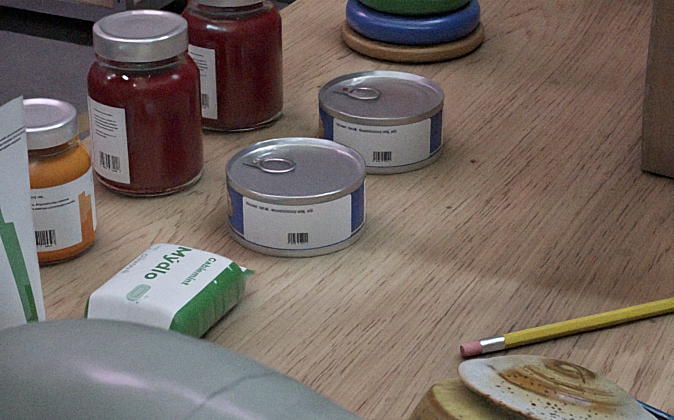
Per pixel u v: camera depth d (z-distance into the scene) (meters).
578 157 0.996
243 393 0.149
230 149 1.008
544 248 0.882
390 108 0.978
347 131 0.966
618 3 1.273
